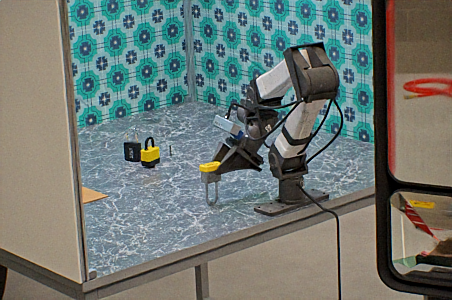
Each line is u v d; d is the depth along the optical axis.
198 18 4.243
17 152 2.934
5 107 2.931
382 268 2.069
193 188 3.452
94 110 4.109
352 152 3.695
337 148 3.739
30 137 2.877
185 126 4.043
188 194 3.406
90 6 4.027
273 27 3.979
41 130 2.836
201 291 4.485
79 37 4.023
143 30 4.174
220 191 3.417
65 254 2.873
